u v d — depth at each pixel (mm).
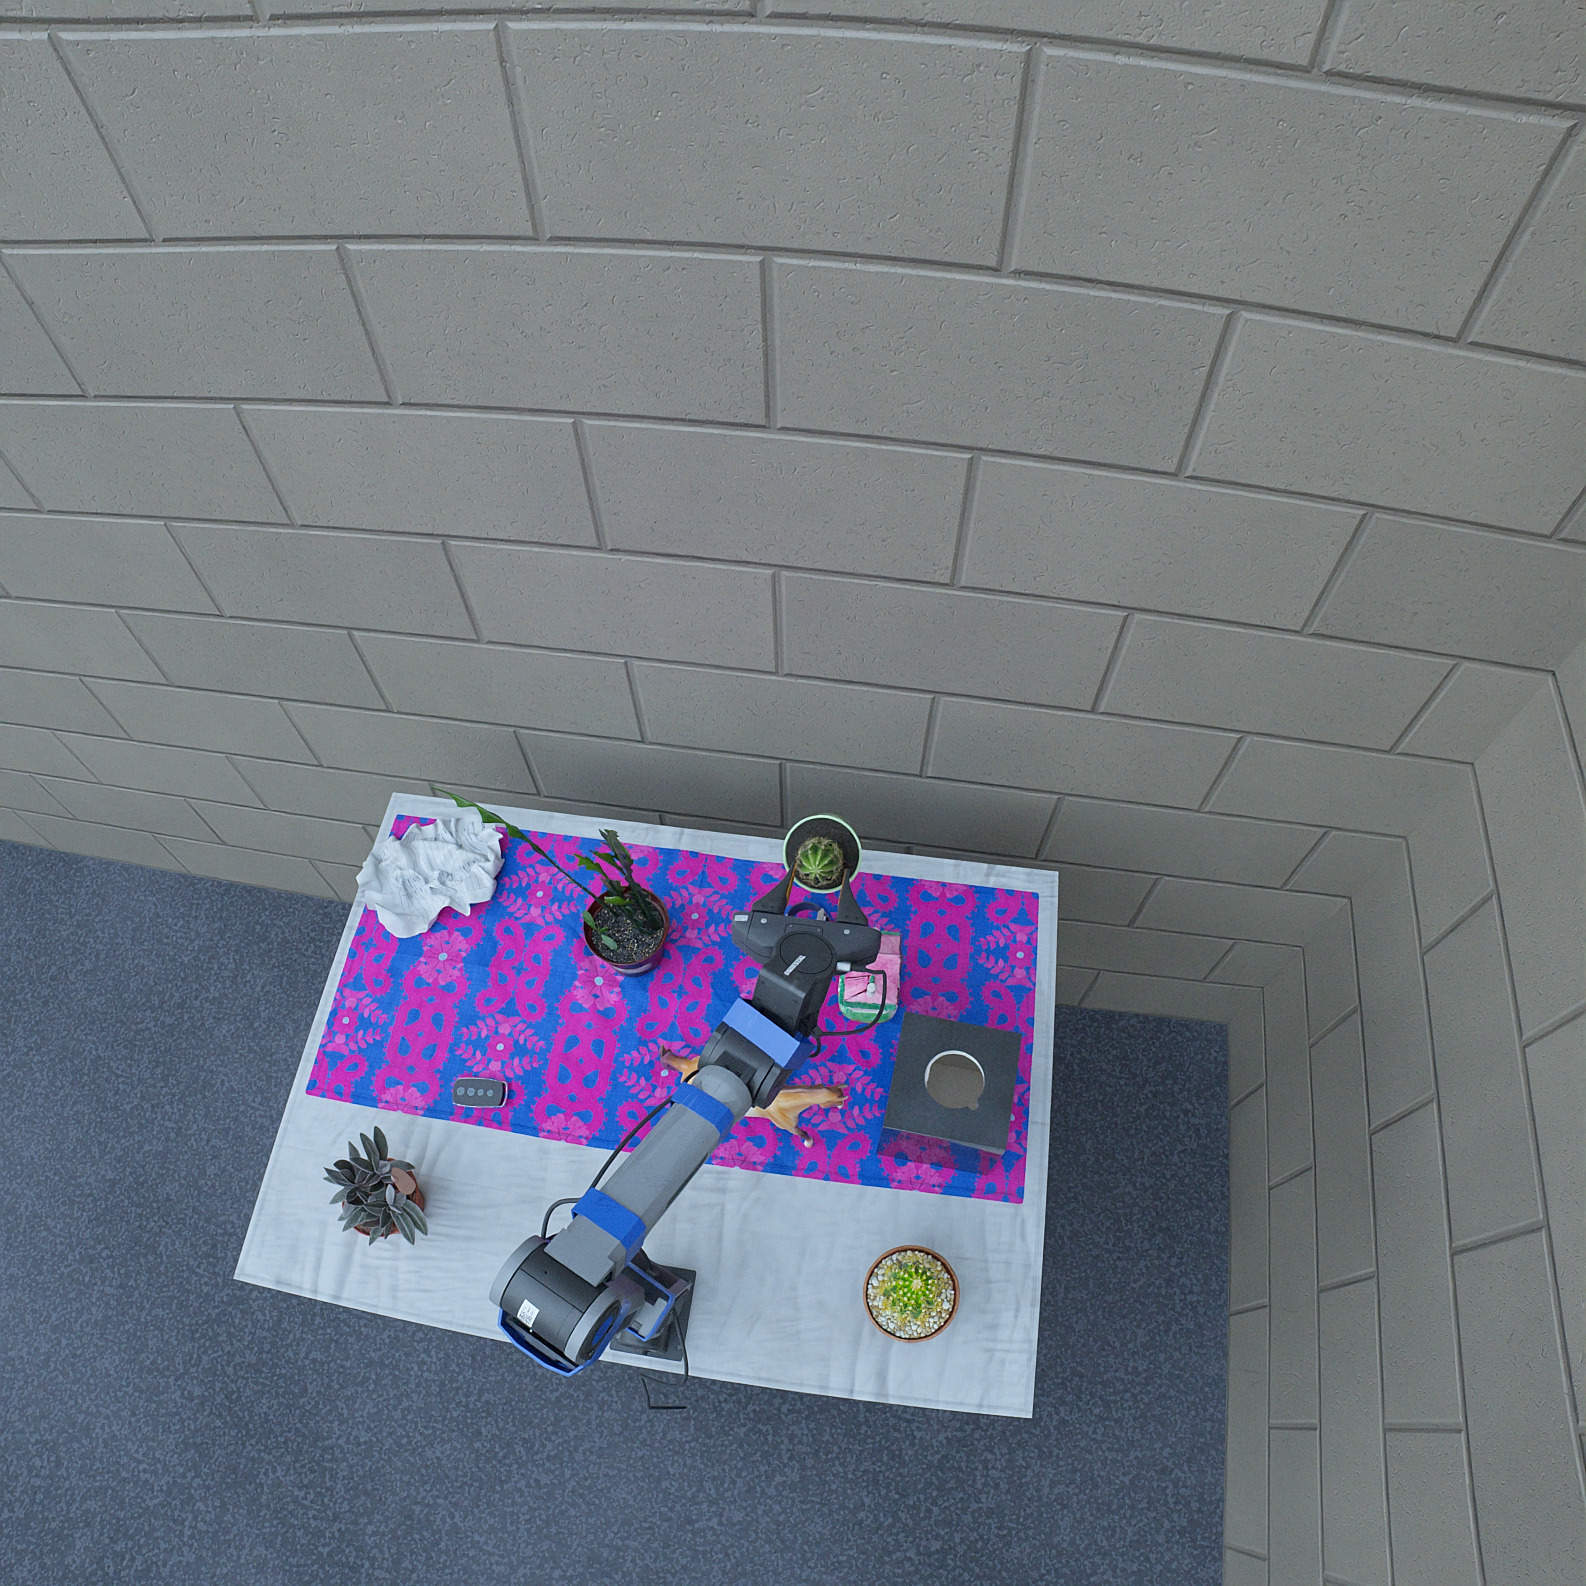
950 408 1007
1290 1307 1629
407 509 1236
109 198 903
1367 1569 1231
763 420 1055
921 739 1485
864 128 781
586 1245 784
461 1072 1274
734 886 1404
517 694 1540
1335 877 1629
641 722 1554
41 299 1014
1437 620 1124
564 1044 1294
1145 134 746
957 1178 1207
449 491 1201
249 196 891
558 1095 1261
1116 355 923
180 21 756
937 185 814
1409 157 717
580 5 723
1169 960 1971
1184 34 678
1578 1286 956
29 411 1161
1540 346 822
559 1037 1298
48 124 843
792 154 809
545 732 1616
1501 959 1200
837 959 984
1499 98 669
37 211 922
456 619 1408
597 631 1387
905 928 1371
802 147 803
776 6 708
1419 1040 1375
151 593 1452
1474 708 1236
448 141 831
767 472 1114
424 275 952
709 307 948
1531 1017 1119
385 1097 1257
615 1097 1259
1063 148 769
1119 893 1776
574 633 1398
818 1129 1239
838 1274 1154
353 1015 1311
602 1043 1295
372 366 1054
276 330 1024
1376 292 817
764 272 909
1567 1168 1007
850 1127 1240
